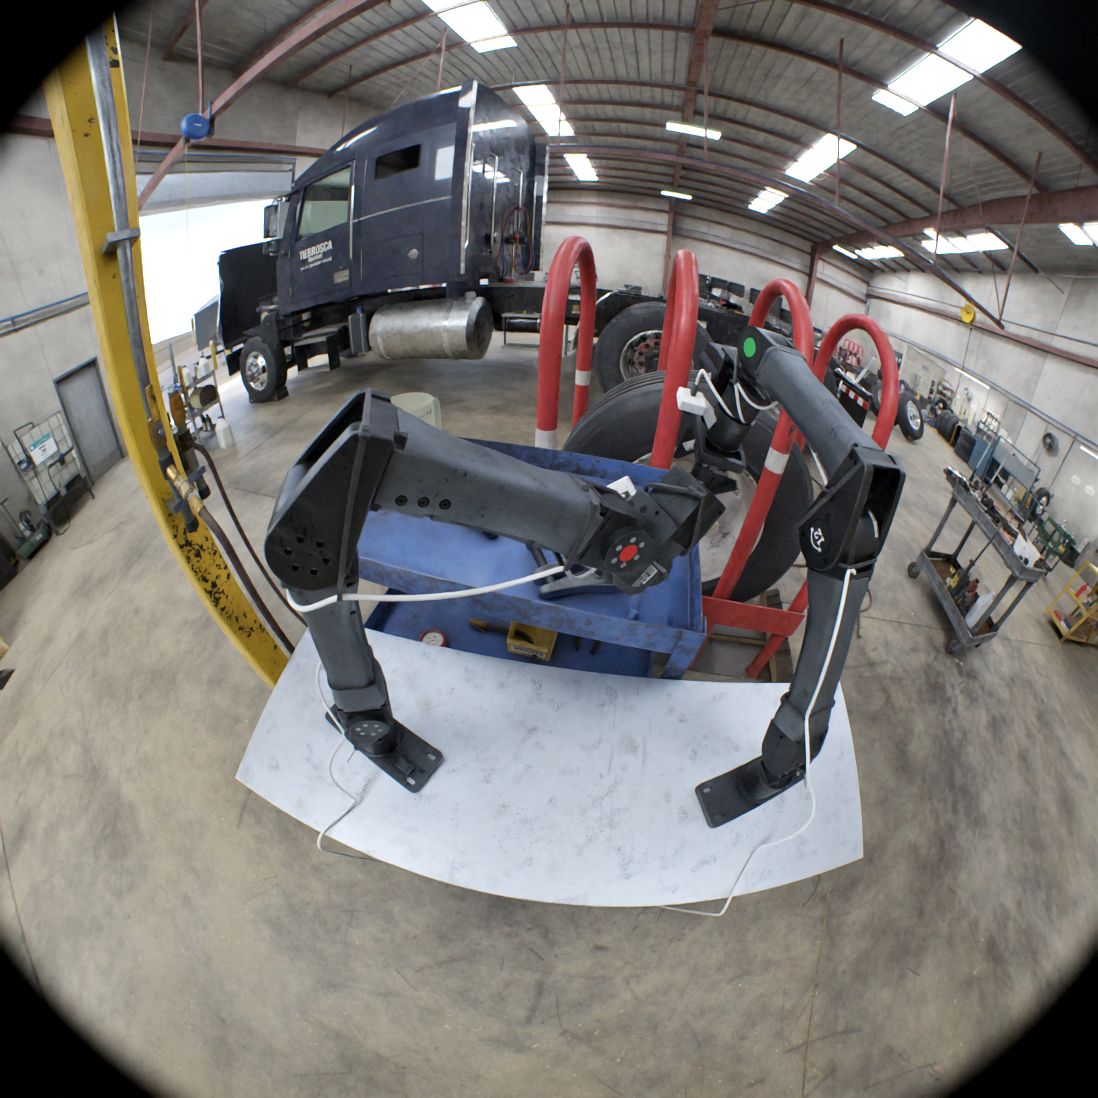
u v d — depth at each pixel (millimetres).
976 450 4811
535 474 287
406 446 208
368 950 482
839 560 273
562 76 2551
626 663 916
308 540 199
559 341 831
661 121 5786
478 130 1823
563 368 4555
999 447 3810
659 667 1439
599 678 563
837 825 319
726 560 1419
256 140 2299
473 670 563
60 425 1330
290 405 3736
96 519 1901
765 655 1291
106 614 1133
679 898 289
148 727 792
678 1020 309
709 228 15098
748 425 458
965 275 4668
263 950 323
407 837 349
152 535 1808
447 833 363
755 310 1004
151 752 711
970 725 875
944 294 6495
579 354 1341
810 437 310
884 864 559
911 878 439
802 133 3620
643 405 1082
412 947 536
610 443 1176
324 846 760
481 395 3652
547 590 599
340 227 2328
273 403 3893
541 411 945
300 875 635
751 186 8929
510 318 3534
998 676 1027
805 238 12828
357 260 2586
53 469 1359
